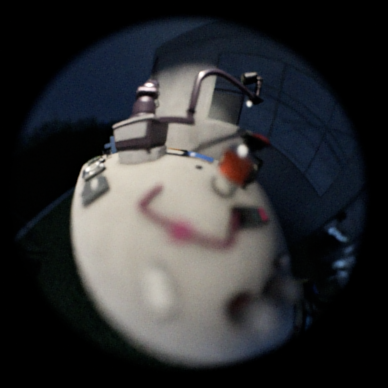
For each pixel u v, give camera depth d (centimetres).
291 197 29.4
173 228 8.9
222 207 14.3
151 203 12.3
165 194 14.4
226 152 12.4
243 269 5.5
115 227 7.3
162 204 12.6
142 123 14.7
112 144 31.8
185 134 54.2
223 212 13.4
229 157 12.0
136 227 8.6
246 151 9.8
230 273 5.4
